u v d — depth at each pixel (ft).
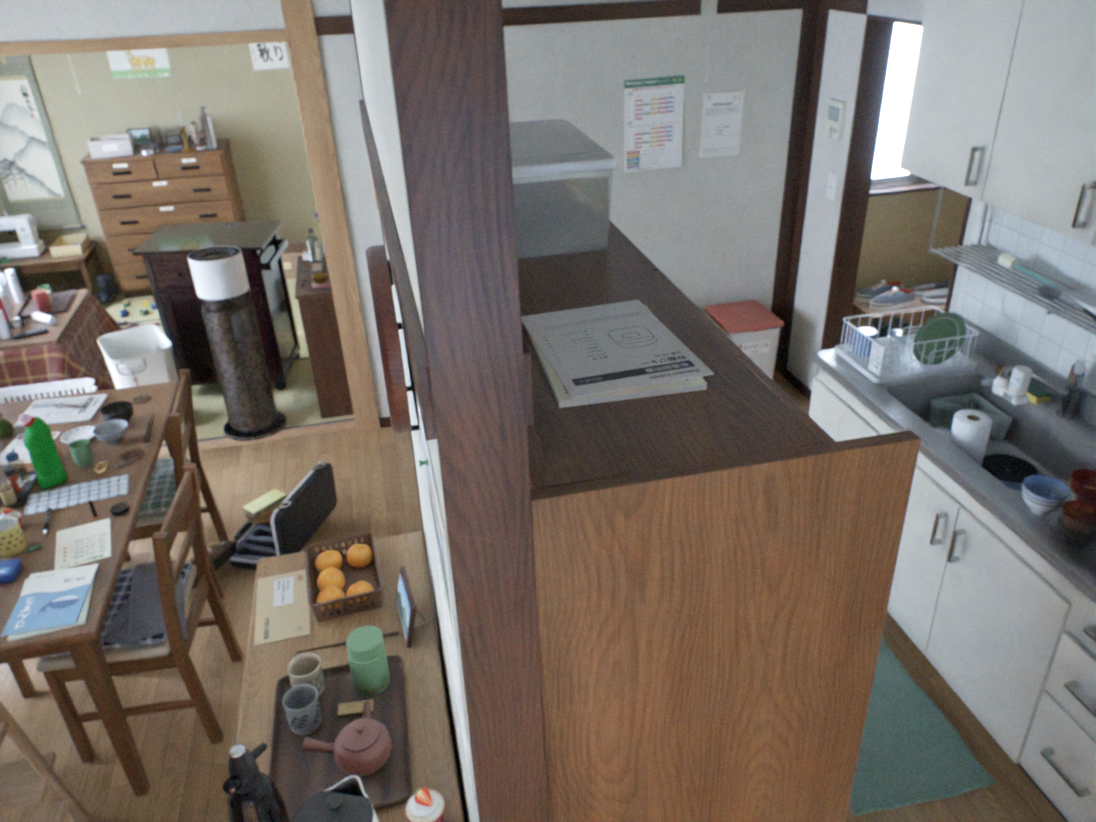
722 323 14.534
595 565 2.928
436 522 3.361
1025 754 8.207
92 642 7.681
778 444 2.995
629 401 3.300
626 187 13.950
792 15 13.309
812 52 13.624
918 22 11.103
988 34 8.346
